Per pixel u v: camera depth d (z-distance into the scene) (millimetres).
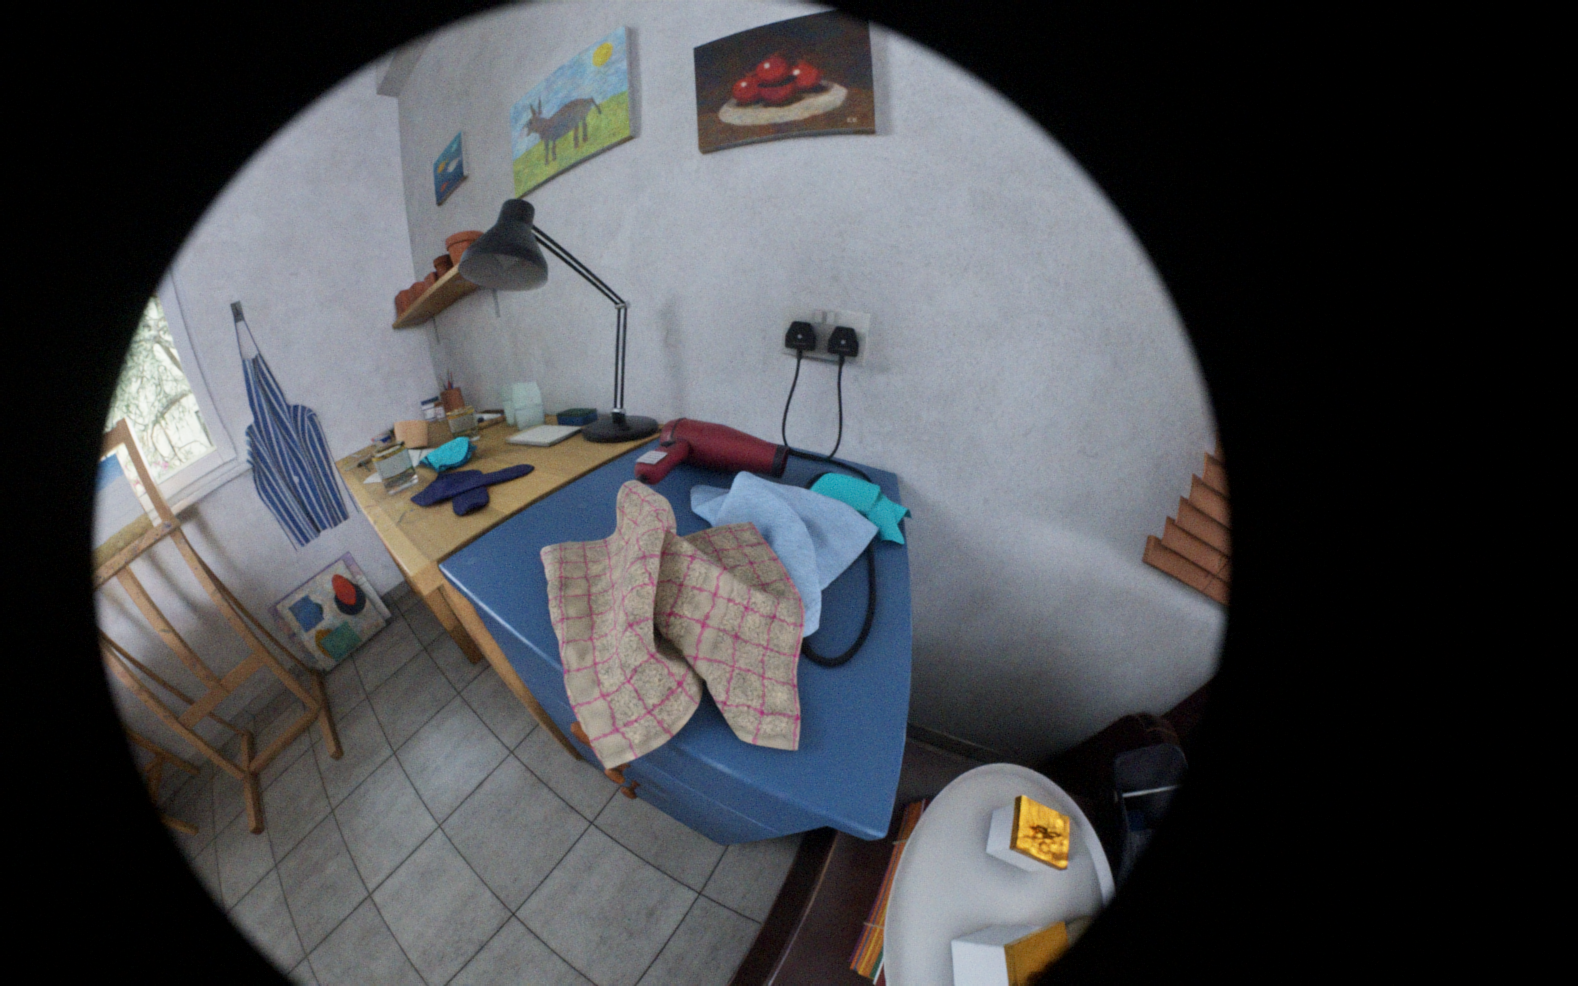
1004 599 436
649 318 574
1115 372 150
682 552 236
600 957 377
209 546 509
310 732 721
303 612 886
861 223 280
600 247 515
